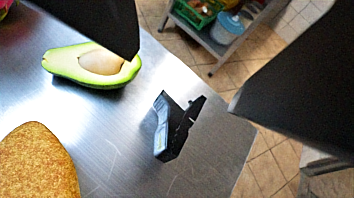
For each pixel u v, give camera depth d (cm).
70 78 21.6
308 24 241.6
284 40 271.6
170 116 23.0
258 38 238.9
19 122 19.7
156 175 23.2
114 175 21.3
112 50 7.9
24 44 24.0
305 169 154.8
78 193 16.2
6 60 22.0
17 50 23.2
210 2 170.0
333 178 172.7
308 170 153.6
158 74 30.8
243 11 170.2
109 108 24.8
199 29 150.8
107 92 25.7
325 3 216.2
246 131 32.7
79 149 21.1
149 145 24.7
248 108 6.7
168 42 165.9
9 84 21.0
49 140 16.7
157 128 25.3
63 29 27.5
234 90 171.2
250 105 6.7
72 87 24.1
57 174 15.4
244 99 7.5
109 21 7.0
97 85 22.1
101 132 23.0
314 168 148.4
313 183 157.9
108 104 25.0
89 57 22.0
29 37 24.7
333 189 165.5
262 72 7.3
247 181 131.7
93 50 22.6
